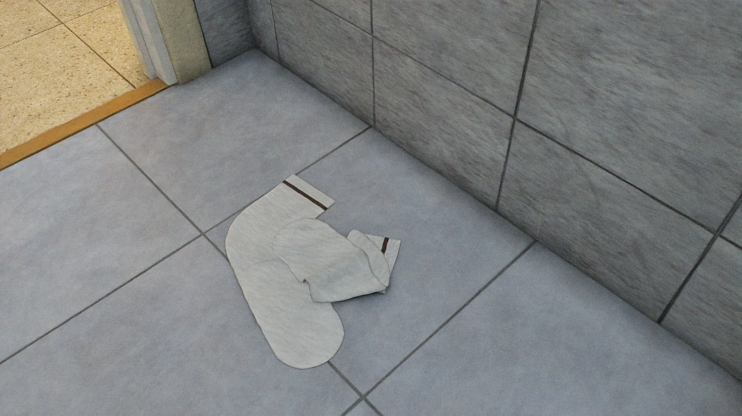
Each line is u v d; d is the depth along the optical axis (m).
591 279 0.766
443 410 0.657
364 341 0.715
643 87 0.561
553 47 0.614
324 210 0.852
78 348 0.718
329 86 0.999
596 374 0.680
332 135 0.960
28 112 1.016
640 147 0.601
